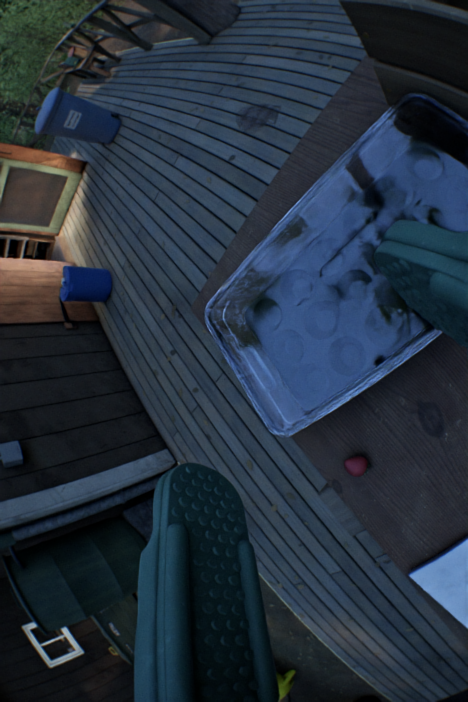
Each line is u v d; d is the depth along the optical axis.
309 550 1.165
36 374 1.577
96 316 2.298
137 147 1.886
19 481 1.064
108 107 2.321
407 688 0.601
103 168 2.287
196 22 1.156
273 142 1.144
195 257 1.512
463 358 0.213
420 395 0.242
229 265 0.387
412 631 0.734
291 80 1.023
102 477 1.362
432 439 0.233
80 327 2.121
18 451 1.117
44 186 2.465
